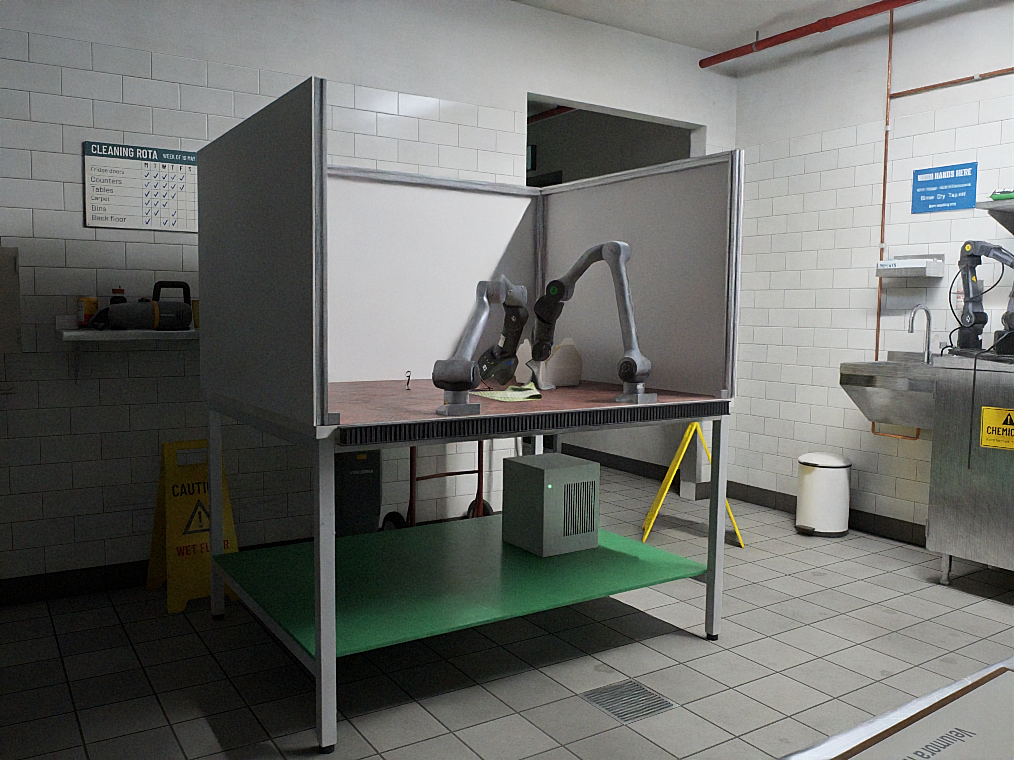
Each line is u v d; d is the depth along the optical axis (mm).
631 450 5545
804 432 4382
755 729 2125
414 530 3155
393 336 3153
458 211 3263
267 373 2158
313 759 1956
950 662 2544
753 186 4605
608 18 4050
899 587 3256
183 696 2263
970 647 2661
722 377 2649
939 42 3687
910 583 3306
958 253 3657
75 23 2887
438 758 1970
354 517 3310
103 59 2945
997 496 3049
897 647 2660
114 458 3073
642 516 4369
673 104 4427
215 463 2778
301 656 2068
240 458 3329
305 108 1859
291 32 3301
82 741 2013
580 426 2273
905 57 3826
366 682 2372
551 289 2593
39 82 2843
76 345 2881
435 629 2173
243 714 2169
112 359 3043
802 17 3983
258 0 3221
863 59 4007
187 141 3123
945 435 3209
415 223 3165
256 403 2249
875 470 4040
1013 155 3443
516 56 3876
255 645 2620
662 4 3852
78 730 2065
